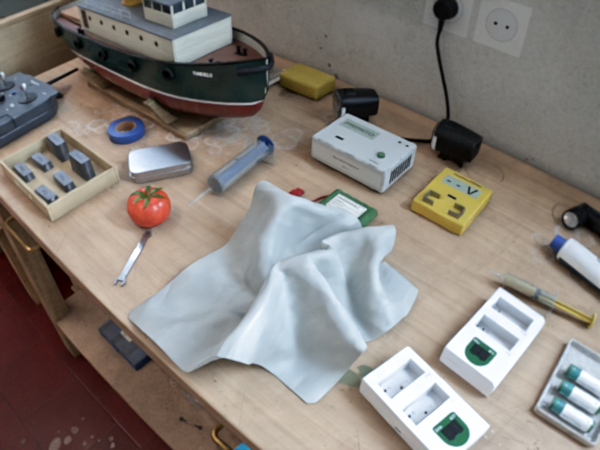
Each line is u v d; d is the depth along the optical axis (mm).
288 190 717
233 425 473
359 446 455
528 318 526
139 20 752
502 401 482
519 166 762
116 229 663
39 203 674
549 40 641
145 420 1108
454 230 651
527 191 718
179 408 1131
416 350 530
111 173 717
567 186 728
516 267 612
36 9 990
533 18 640
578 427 447
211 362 522
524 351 524
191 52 736
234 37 803
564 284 590
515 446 447
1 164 734
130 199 644
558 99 679
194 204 697
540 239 647
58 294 1258
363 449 453
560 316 555
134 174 717
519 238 648
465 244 641
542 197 709
